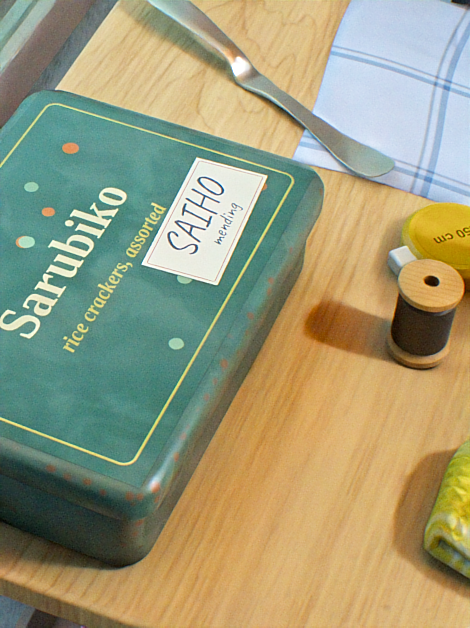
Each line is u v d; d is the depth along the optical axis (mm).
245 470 626
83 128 692
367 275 700
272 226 644
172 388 584
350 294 692
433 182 741
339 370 661
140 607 582
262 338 661
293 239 640
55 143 685
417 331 645
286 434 638
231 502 615
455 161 752
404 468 623
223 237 640
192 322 607
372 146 761
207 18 817
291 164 670
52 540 600
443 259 687
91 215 652
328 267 705
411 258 691
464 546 574
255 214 649
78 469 559
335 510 610
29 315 613
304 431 638
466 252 689
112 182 666
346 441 634
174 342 600
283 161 672
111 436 569
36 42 915
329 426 640
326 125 770
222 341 600
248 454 631
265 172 667
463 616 571
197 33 809
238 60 800
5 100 896
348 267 704
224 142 682
